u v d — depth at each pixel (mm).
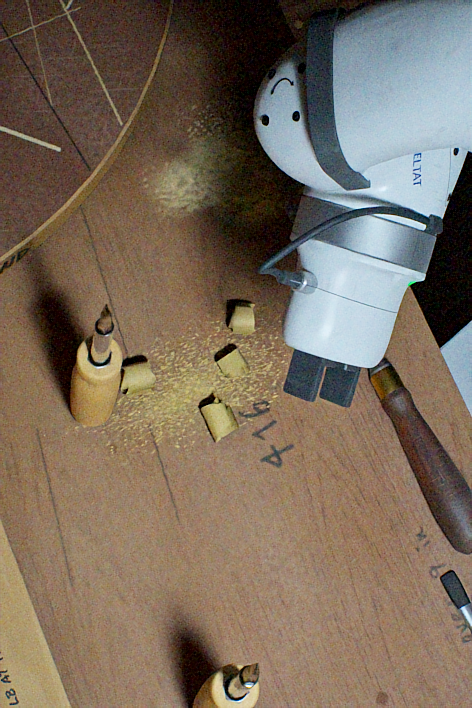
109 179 1058
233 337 1036
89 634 961
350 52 752
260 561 992
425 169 809
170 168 1068
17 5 1063
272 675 970
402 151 750
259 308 1046
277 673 971
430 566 1007
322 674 975
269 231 1064
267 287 1051
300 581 991
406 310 1061
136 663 960
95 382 908
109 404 955
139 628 967
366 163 766
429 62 716
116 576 975
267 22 1114
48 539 976
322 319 815
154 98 1082
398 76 727
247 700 858
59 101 1044
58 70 1052
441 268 2074
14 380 1004
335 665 978
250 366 1032
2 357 1008
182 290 1041
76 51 1058
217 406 1002
